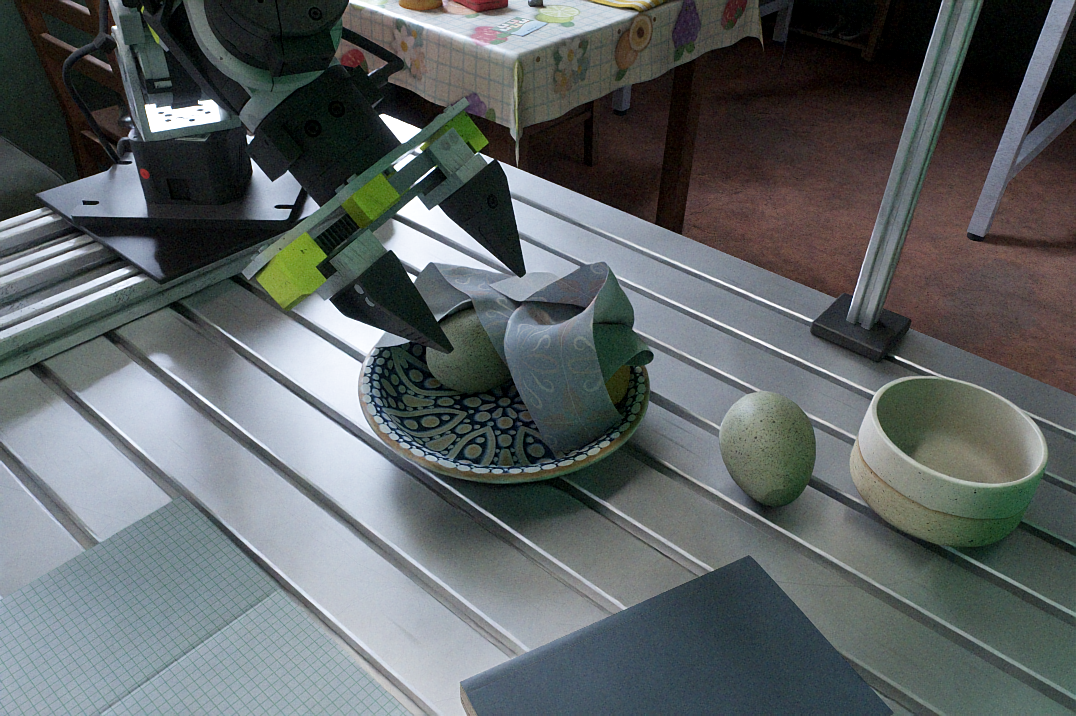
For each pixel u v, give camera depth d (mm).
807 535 527
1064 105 2813
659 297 736
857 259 2417
